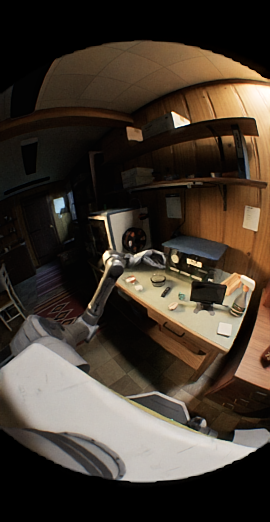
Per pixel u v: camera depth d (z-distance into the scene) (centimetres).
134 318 134.5
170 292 84.8
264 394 21.4
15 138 48.3
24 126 35.8
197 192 87.8
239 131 31.4
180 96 47.8
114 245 103.2
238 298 55.9
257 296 77.8
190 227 105.3
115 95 49.4
